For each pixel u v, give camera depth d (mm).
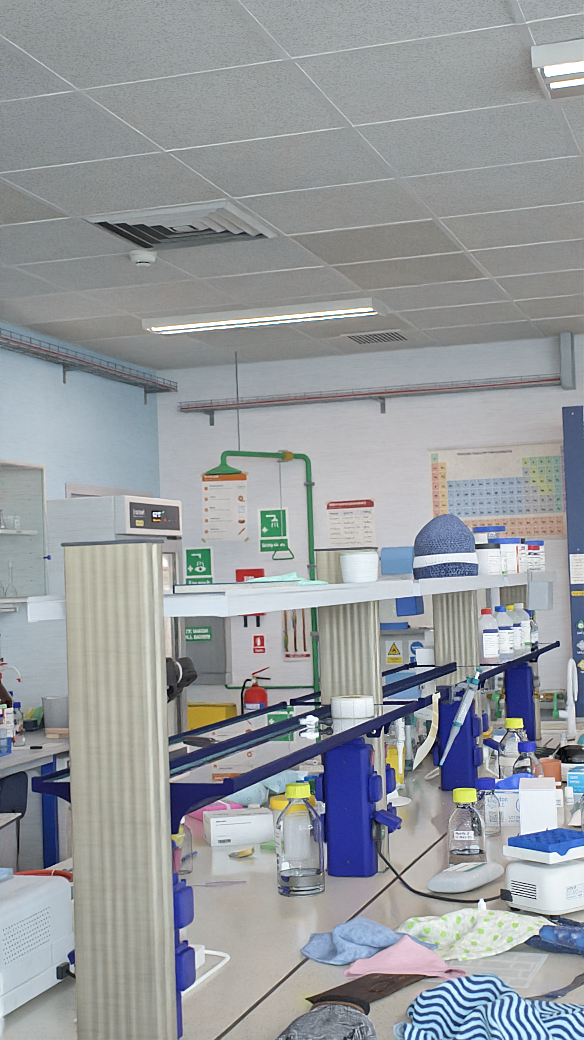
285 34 3528
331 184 4888
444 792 4375
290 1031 2061
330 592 2593
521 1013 1997
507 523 8365
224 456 8258
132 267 6064
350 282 6523
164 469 9031
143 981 2035
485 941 2534
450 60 3751
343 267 6211
